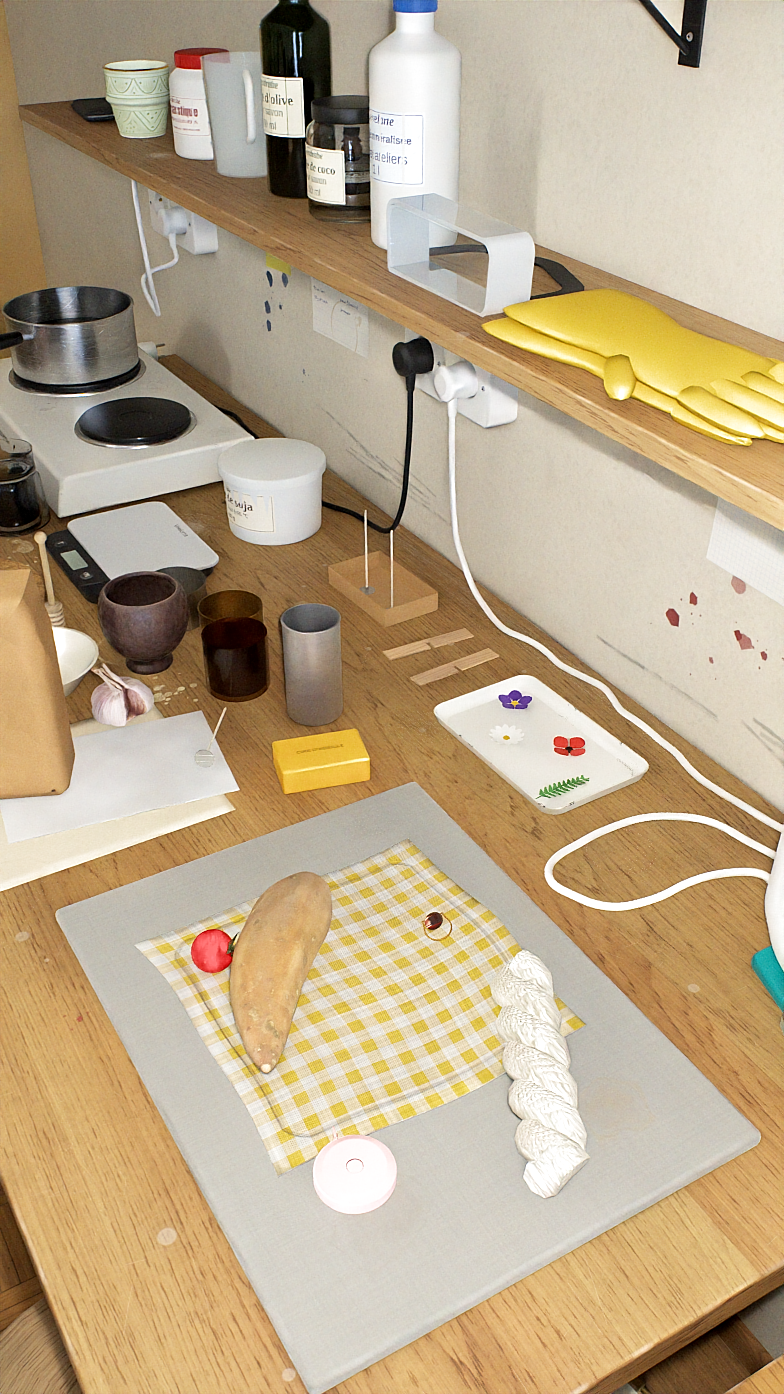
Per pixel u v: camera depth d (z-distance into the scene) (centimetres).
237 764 119.3
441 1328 74.6
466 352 99.1
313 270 117.1
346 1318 73.9
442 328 101.1
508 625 139.9
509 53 118.2
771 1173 83.2
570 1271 77.5
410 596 144.7
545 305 97.0
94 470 158.4
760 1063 90.5
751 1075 89.7
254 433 182.2
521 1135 81.1
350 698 128.2
